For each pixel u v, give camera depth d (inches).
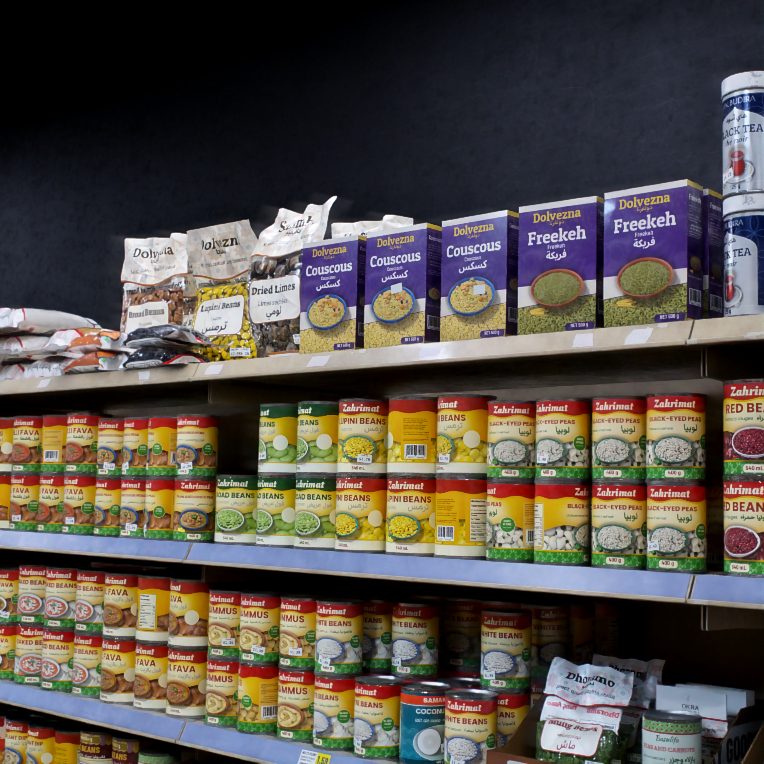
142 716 82.72
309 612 75.01
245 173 141.47
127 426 87.82
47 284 166.97
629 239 61.50
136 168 155.64
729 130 58.53
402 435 70.38
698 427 59.13
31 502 95.97
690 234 59.66
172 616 82.51
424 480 70.00
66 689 91.21
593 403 62.53
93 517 91.21
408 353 69.47
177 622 82.11
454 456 67.84
